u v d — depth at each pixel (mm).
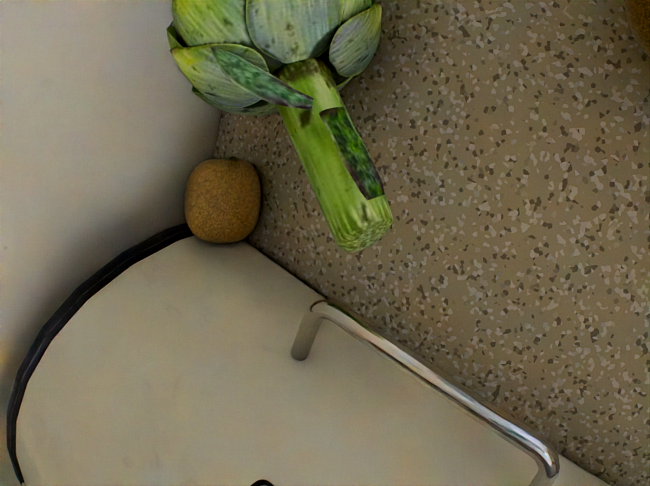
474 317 191
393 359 153
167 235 251
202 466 157
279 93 144
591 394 159
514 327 179
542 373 173
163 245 249
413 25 182
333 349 202
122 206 253
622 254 144
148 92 230
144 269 233
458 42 171
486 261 183
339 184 144
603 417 155
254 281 236
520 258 173
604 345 153
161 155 259
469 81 172
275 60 149
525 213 168
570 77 144
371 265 223
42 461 183
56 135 197
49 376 198
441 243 196
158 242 246
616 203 143
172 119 252
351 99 212
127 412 177
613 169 141
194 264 239
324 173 146
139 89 224
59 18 166
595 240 151
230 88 157
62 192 215
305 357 193
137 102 227
